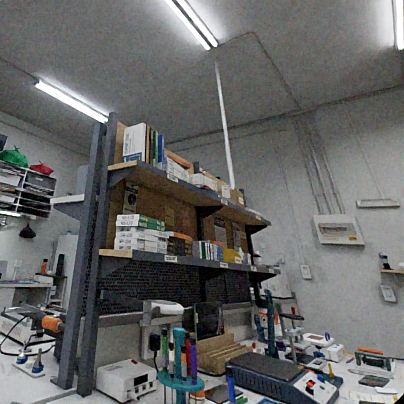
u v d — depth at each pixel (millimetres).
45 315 961
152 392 743
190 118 3775
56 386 727
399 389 864
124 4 2188
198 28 2296
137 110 3701
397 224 2436
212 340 1068
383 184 2604
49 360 896
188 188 1100
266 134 3559
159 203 1196
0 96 3673
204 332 1065
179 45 2544
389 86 2812
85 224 919
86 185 1004
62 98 3473
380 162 2684
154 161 1030
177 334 665
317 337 1327
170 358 629
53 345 1026
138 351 875
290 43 2402
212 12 2183
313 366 1050
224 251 1284
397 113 2753
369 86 2838
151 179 1039
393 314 2240
